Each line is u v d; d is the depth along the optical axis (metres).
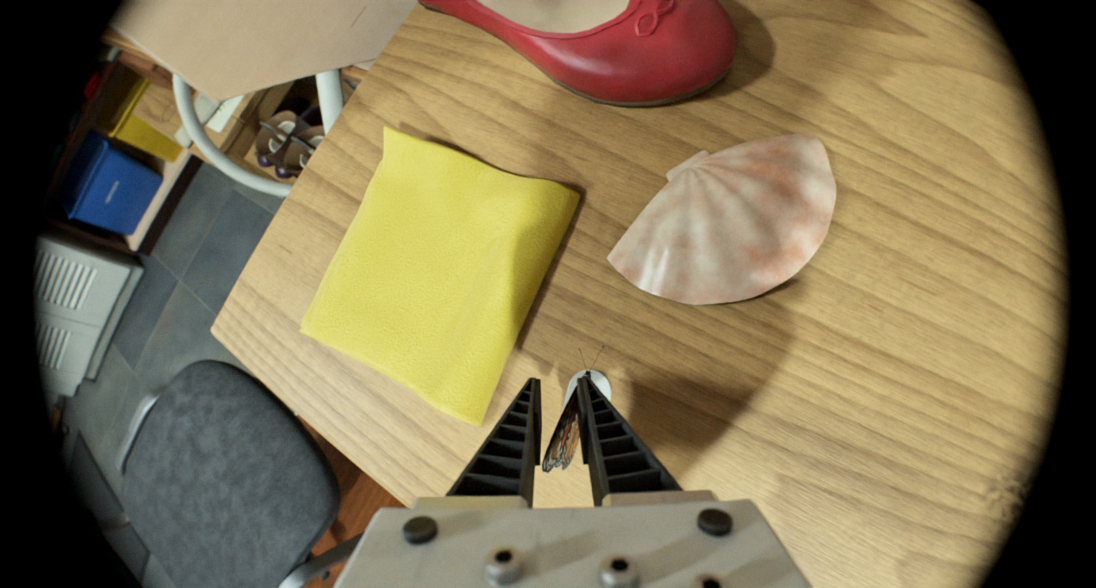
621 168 0.248
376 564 0.068
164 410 0.798
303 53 0.298
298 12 0.281
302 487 0.714
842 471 0.186
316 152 0.310
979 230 0.193
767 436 0.197
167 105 1.124
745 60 0.246
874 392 0.190
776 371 0.203
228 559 0.696
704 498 0.098
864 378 0.193
